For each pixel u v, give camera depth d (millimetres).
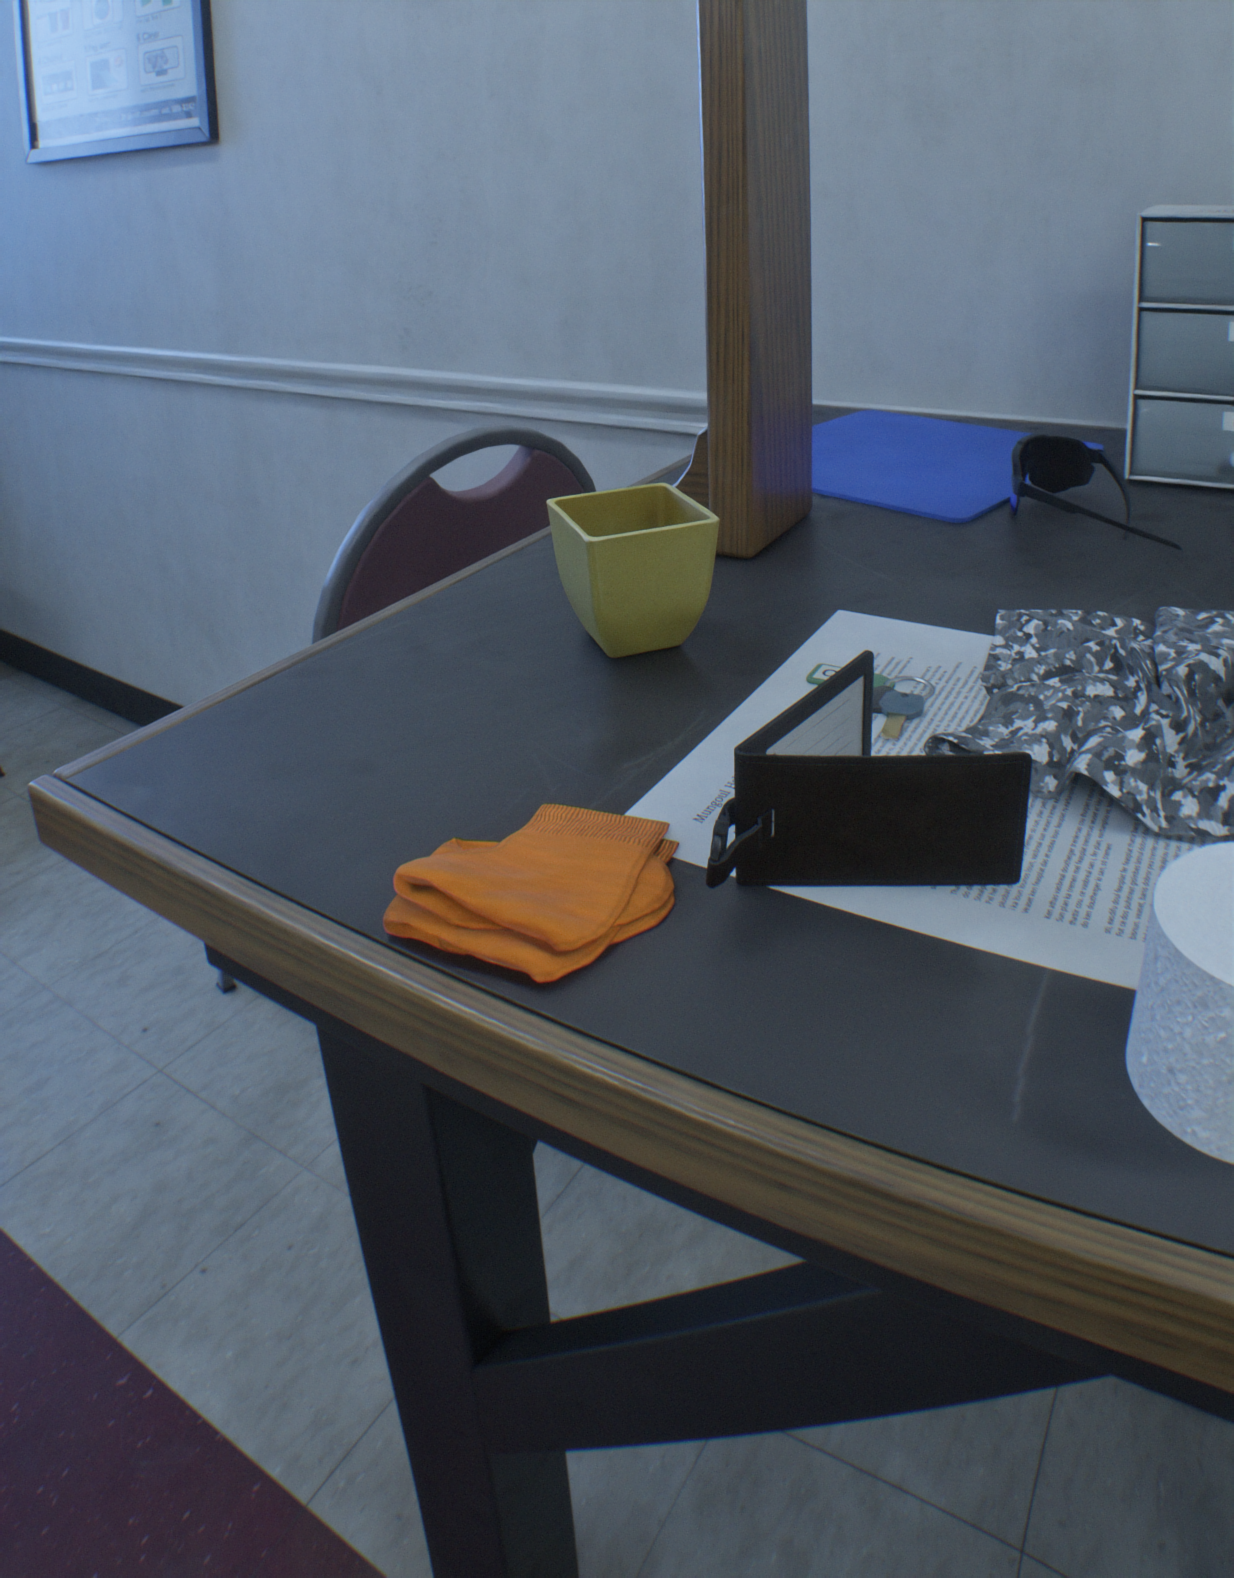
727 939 409
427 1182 568
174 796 519
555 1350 555
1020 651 645
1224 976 280
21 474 2530
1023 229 1234
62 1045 1434
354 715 606
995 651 647
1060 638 654
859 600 747
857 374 1375
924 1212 283
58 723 2445
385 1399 940
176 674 2318
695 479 862
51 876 1850
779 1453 878
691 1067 344
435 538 1191
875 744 553
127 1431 891
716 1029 361
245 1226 1149
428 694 630
